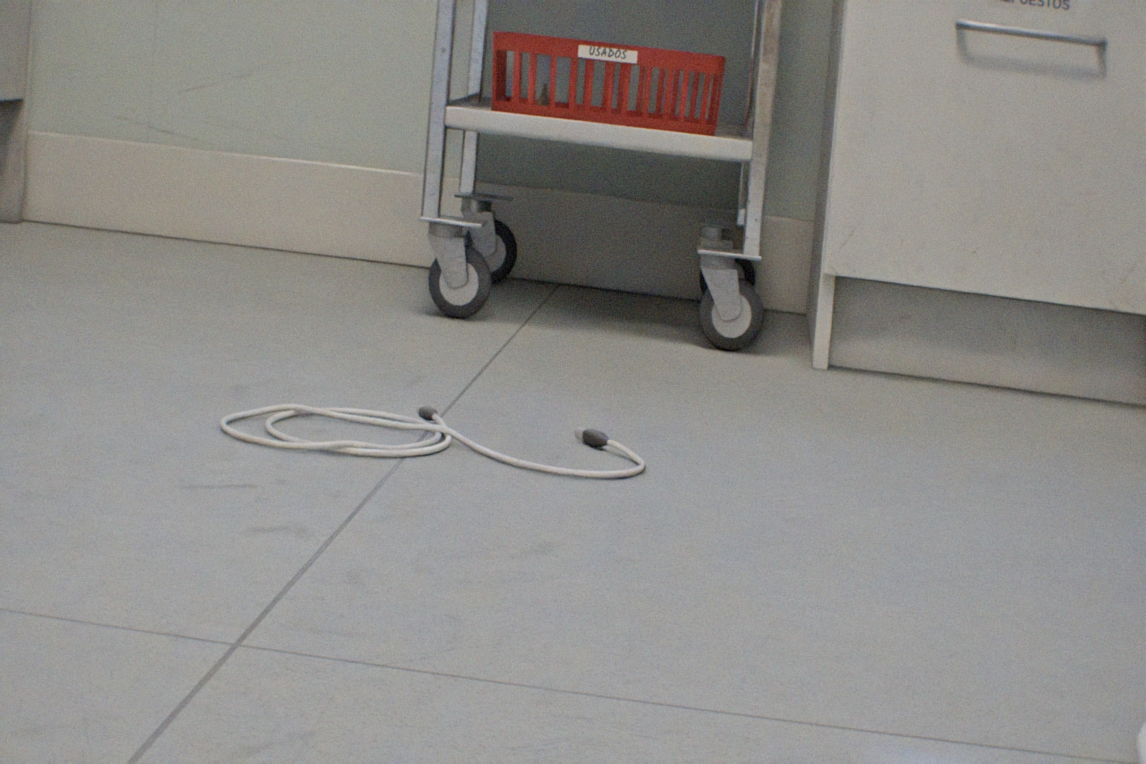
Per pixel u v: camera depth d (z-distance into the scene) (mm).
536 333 2584
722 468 1904
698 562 1556
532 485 1749
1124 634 1480
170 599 1312
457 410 2036
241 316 2462
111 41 3117
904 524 1758
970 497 1897
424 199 2590
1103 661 1405
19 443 1687
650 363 2452
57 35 3123
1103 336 2555
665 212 3058
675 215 3057
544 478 1781
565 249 3076
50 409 1830
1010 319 2563
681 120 2653
